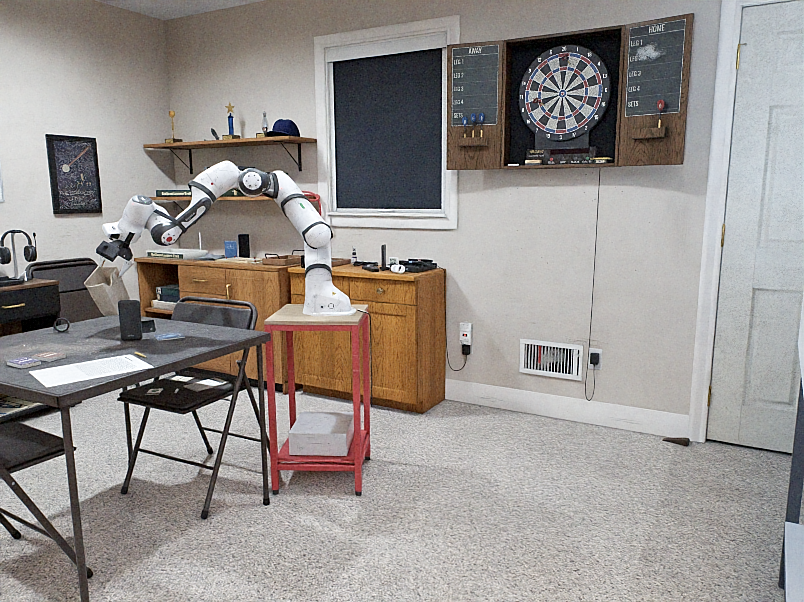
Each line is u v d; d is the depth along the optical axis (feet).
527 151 10.810
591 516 7.929
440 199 12.002
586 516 7.929
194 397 7.976
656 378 10.484
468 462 9.534
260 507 8.198
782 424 9.690
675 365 10.305
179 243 15.534
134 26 13.946
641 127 9.632
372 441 10.359
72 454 5.683
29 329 12.128
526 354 11.521
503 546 7.267
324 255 8.531
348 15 12.237
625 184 10.242
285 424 11.141
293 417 9.549
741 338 9.779
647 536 7.462
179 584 6.589
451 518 7.897
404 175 12.298
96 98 13.294
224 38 13.827
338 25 12.380
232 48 13.762
